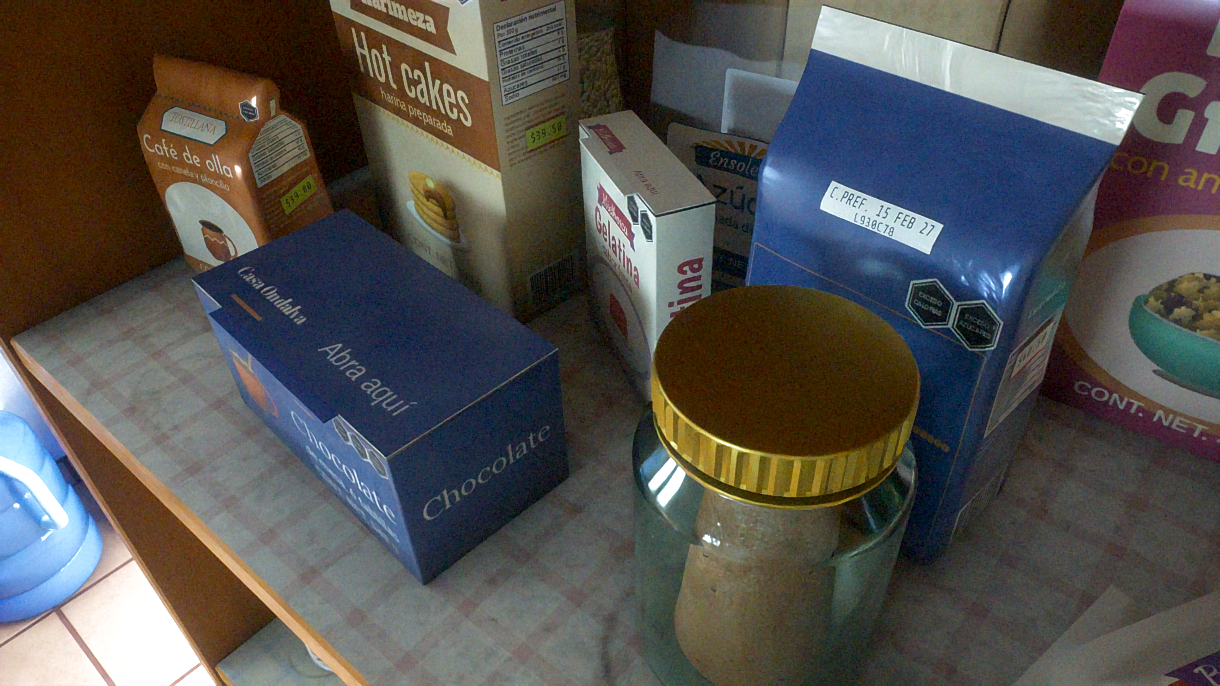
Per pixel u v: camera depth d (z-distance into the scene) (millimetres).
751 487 218
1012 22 416
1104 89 236
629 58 587
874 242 279
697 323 248
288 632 710
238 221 445
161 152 446
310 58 541
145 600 1751
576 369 433
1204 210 322
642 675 307
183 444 403
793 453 209
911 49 272
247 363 375
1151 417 378
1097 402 390
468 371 322
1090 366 383
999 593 327
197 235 477
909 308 280
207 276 376
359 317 349
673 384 229
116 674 1629
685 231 340
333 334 342
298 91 544
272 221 444
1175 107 310
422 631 324
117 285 505
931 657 308
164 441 405
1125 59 311
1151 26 301
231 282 371
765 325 247
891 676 303
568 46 393
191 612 650
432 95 412
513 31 368
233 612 684
